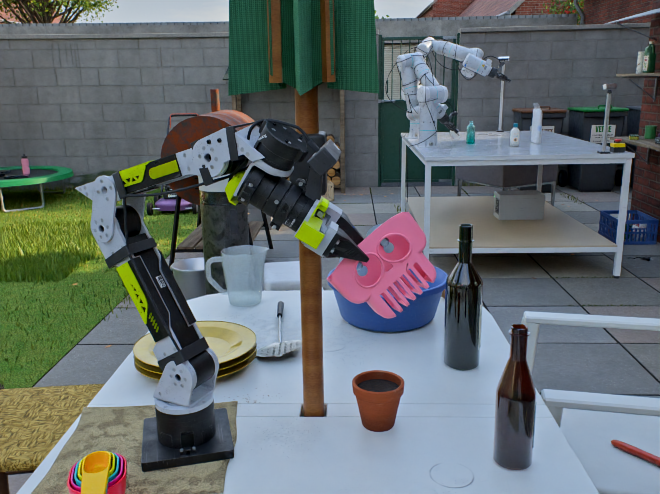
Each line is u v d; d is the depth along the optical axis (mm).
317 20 973
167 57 7828
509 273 4470
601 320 1793
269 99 7912
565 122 7875
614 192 7459
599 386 2833
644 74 4825
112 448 1084
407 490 961
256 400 1236
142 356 1324
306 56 963
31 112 8041
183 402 1033
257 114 7961
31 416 1728
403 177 6042
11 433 1649
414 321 1542
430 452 1057
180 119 8005
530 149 4441
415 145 4846
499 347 1461
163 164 940
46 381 2969
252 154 866
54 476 1010
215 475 1003
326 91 7868
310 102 1044
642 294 4005
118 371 1372
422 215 5291
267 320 1646
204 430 1059
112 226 1016
